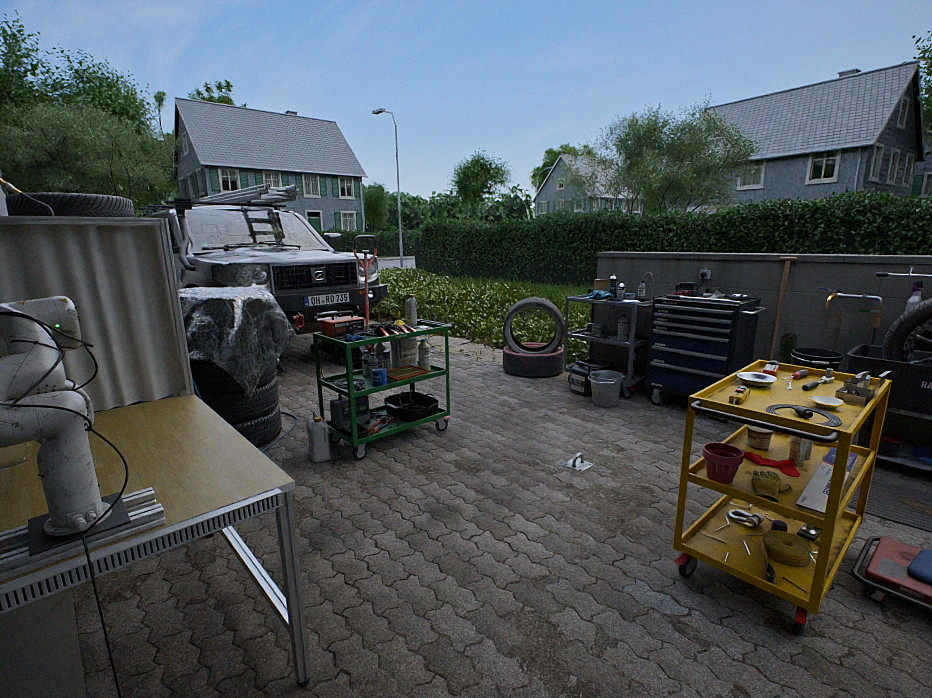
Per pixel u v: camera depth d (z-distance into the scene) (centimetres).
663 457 308.2
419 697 149.5
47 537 105.5
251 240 697.6
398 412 341.2
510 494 266.6
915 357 278.5
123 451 159.3
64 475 105.1
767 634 171.1
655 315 381.4
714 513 222.4
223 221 806.9
